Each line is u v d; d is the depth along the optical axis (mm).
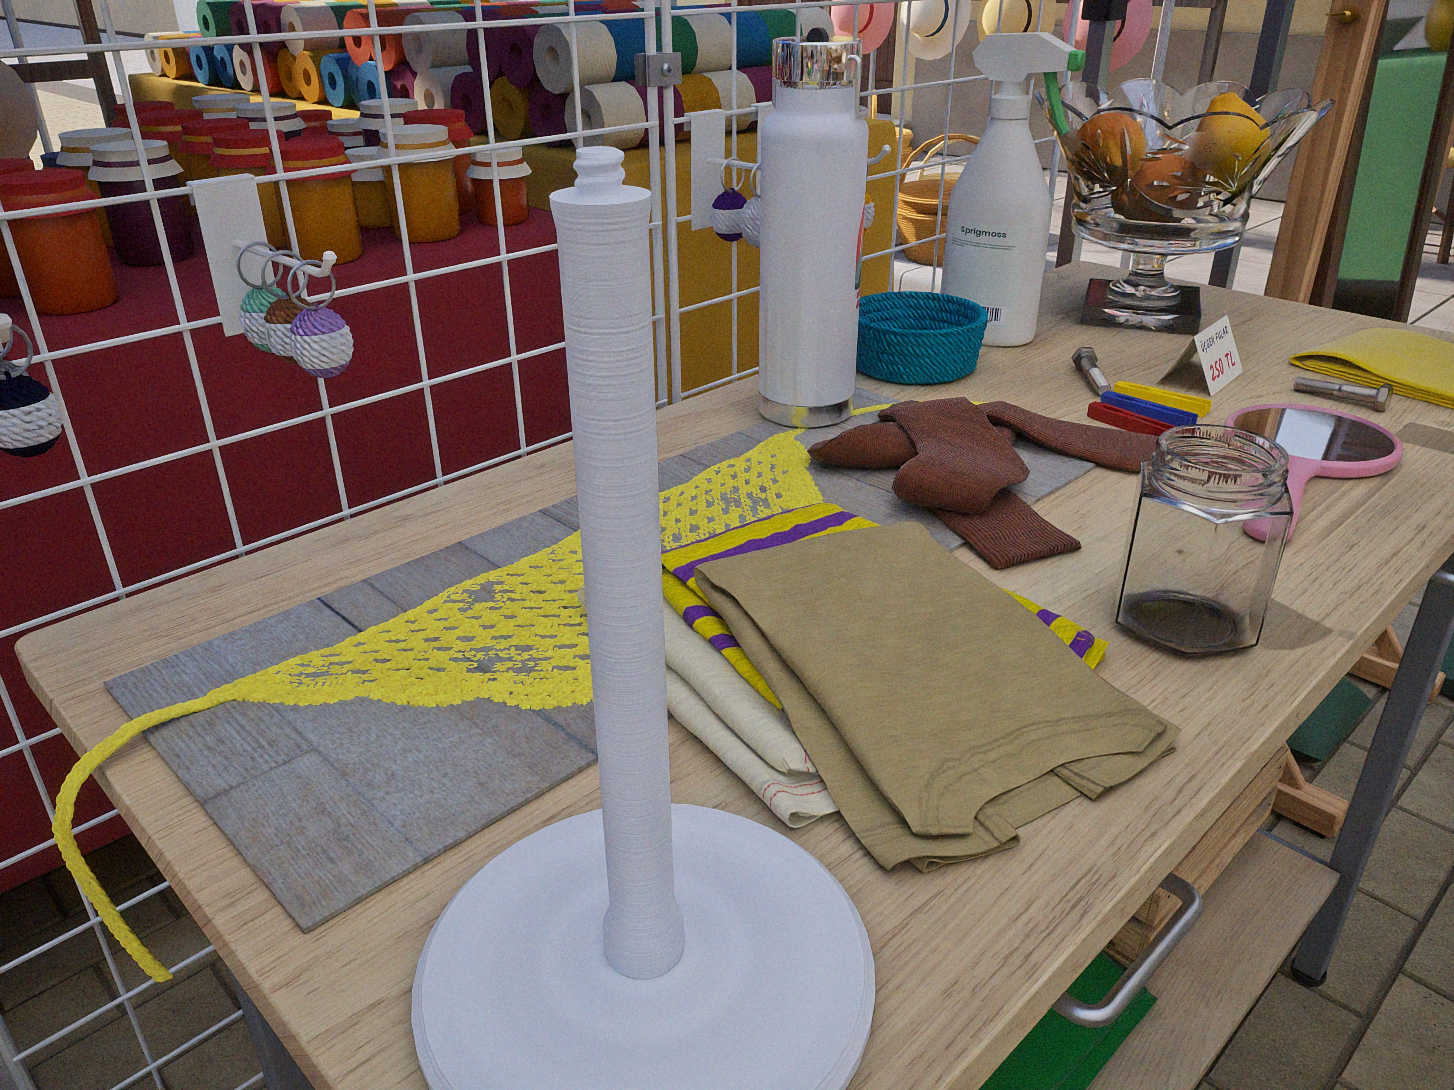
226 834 445
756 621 514
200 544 1176
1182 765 482
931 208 3526
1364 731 1679
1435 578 761
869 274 2290
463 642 565
